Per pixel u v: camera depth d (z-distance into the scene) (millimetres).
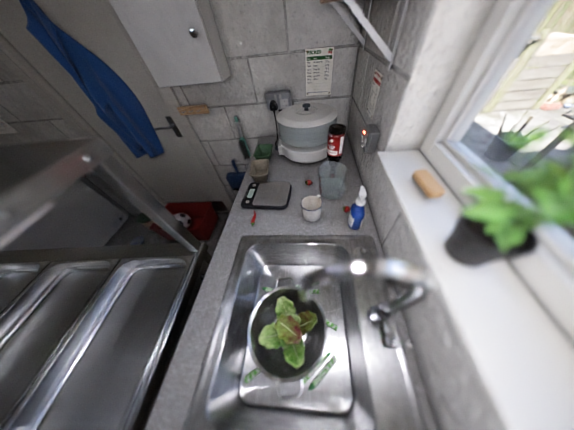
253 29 841
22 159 348
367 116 754
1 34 930
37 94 1108
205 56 814
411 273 212
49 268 738
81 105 1189
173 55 817
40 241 1391
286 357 518
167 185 1742
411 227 388
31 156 354
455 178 429
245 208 793
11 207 271
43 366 514
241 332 568
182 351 464
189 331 493
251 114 1145
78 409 493
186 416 386
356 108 933
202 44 782
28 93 1121
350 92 1020
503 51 342
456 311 273
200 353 457
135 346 580
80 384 528
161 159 1500
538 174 216
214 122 1199
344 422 438
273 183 847
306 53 896
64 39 884
